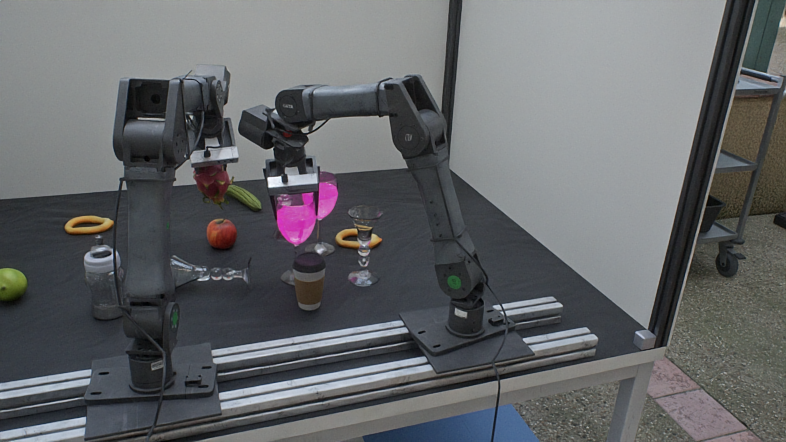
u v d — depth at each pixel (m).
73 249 1.507
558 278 1.490
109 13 1.657
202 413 0.960
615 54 1.317
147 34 1.707
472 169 1.986
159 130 0.926
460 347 1.139
